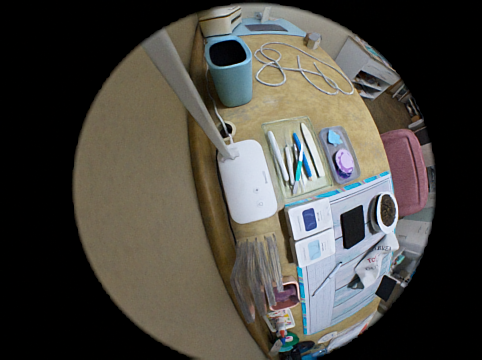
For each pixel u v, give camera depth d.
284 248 0.300
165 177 0.138
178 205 0.156
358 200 0.300
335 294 0.277
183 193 0.178
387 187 0.303
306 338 0.264
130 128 0.079
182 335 0.053
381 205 0.259
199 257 0.167
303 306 0.278
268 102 0.327
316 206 0.259
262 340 0.199
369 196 0.301
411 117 1.159
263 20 0.361
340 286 0.280
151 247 0.085
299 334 0.269
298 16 0.350
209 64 0.185
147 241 0.083
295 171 0.313
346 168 0.293
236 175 0.300
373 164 0.317
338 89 0.325
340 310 0.269
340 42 0.543
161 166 0.133
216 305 0.146
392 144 0.384
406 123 1.129
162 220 0.115
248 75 0.225
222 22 0.262
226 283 0.212
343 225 0.292
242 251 0.299
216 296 0.162
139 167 0.093
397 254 0.523
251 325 0.202
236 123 0.322
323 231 0.259
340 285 0.280
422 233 0.433
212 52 0.232
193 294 0.112
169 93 0.156
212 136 0.180
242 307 0.208
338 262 0.287
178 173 0.174
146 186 0.101
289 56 0.348
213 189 0.271
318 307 0.276
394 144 0.372
